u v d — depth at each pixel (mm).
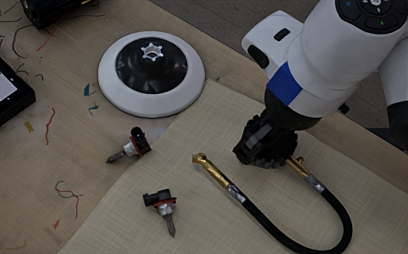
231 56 1088
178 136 1006
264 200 965
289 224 949
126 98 1015
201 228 936
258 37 833
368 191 984
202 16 2313
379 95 2207
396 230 956
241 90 1056
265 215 953
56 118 1005
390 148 1025
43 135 989
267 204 962
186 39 1098
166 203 924
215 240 928
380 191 986
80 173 964
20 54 1059
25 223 918
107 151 985
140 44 1053
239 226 942
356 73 741
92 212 934
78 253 903
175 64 1037
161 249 916
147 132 1006
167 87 1020
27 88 1000
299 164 975
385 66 766
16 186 945
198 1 2346
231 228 939
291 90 807
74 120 1006
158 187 962
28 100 999
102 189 954
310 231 946
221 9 2336
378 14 692
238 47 2258
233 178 978
